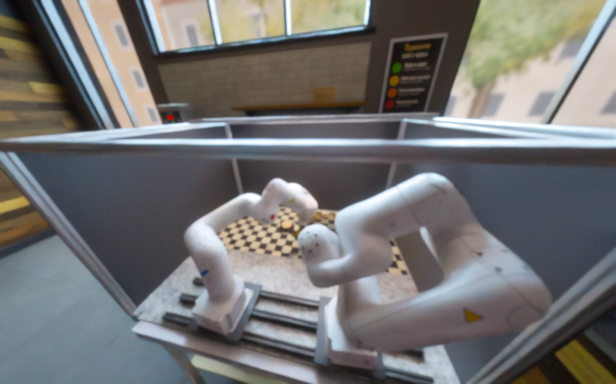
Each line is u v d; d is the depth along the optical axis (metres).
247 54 1.566
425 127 0.625
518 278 0.176
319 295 0.605
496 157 0.156
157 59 1.755
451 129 0.485
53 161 0.390
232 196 1.108
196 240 0.446
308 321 0.513
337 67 1.463
